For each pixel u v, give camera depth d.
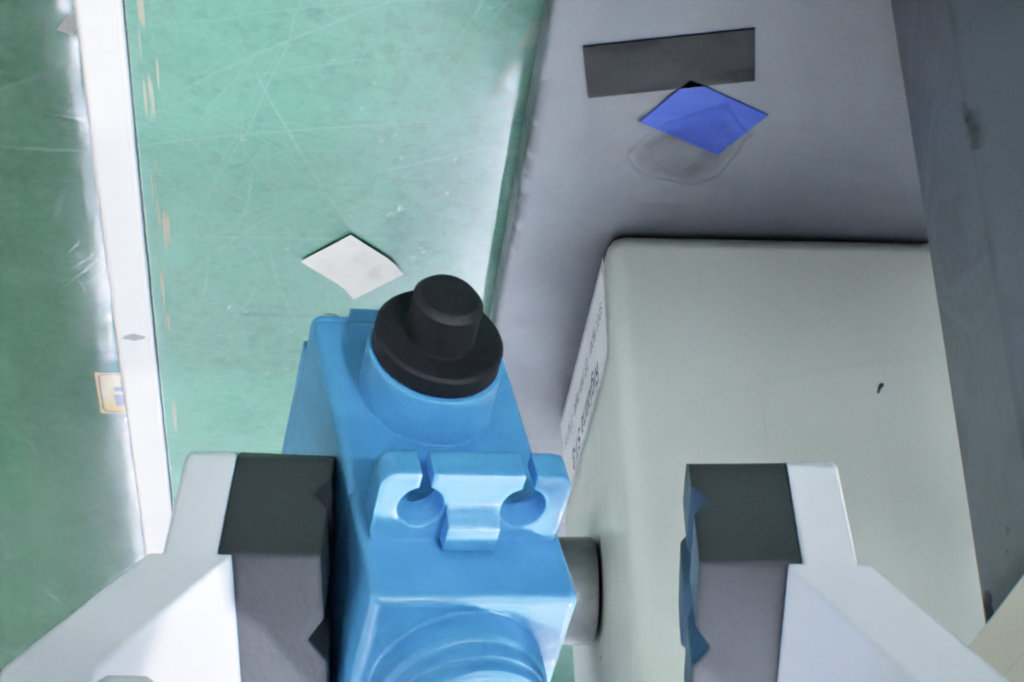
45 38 1.790
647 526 0.484
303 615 0.181
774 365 0.508
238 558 0.178
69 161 1.951
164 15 0.460
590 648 0.540
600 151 0.492
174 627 0.172
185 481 0.186
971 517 0.384
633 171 0.500
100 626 0.168
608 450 0.514
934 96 0.410
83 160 1.951
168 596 0.172
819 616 0.175
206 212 0.528
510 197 0.525
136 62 0.473
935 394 0.510
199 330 0.579
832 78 0.471
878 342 0.515
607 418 0.516
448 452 0.182
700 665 0.184
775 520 0.183
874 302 0.520
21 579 2.783
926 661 0.166
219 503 0.184
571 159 0.494
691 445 0.495
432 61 0.479
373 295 0.568
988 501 0.375
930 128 0.412
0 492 2.551
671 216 0.518
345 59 0.477
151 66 0.475
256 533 0.180
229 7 0.458
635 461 0.492
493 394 0.195
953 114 0.398
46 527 2.645
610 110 0.478
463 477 0.180
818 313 0.517
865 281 0.523
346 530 0.186
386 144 0.507
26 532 2.655
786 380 0.507
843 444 0.500
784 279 0.520
